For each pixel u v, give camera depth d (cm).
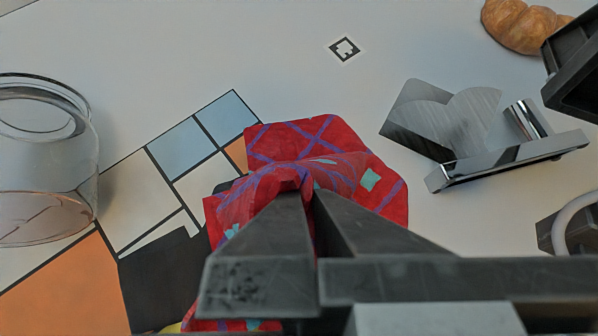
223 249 5.7
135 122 36.8
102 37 41.7
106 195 33.1
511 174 34.8
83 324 28.5
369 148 34.4
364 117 37.4
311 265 5.1
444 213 33.0
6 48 40.9
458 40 42.1
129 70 39.7
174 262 30.0
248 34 42.1
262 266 5.1
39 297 29.3
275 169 13.1
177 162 34.6
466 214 33.0
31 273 30.1
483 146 31.6
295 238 6.3
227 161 34.7
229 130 36.2
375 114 37.6
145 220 32.1
